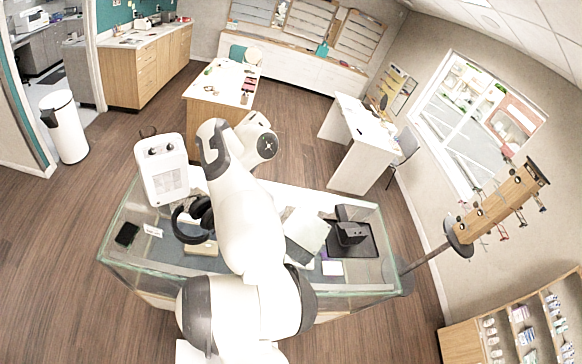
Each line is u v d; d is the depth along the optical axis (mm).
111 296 1121
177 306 241
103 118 2097
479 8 1135
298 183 2428
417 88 2914
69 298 961
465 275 1740
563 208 903
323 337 1440
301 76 3946
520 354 785
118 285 1189
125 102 2153
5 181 1100
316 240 737
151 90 2404
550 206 1022
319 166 2747
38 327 717
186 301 234
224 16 3266
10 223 964
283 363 241
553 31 547
